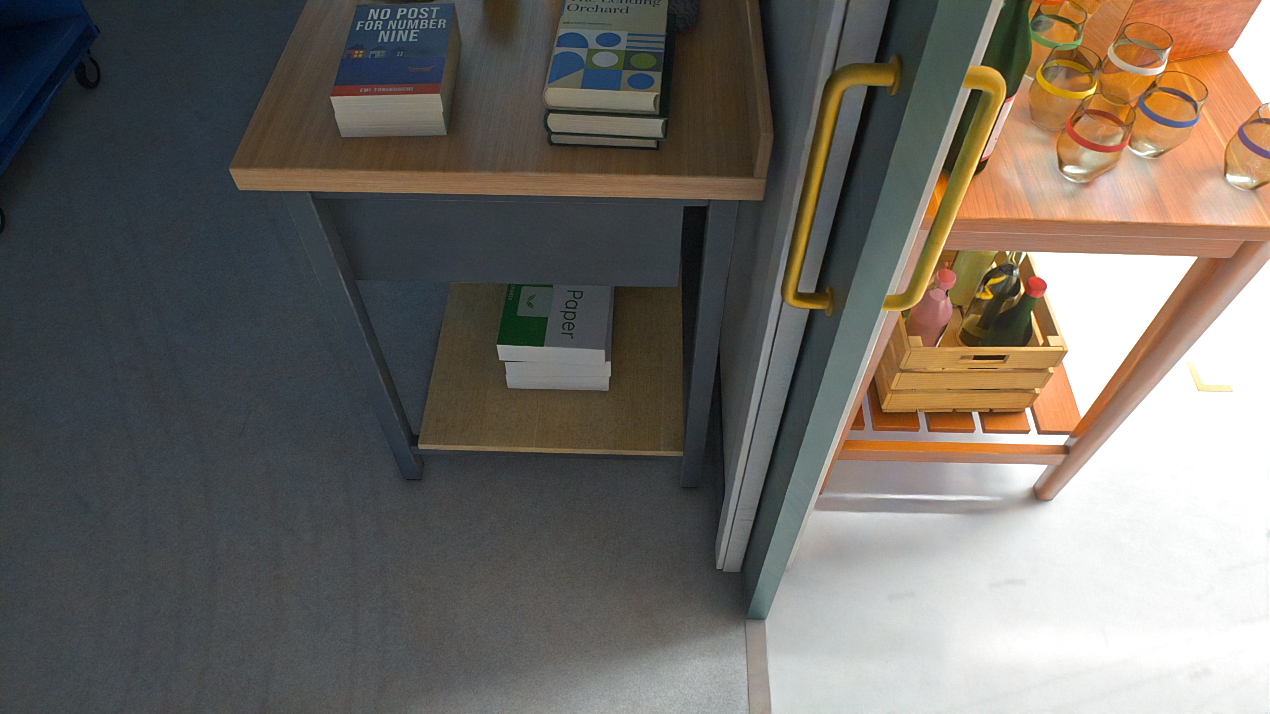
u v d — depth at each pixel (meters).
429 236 1.367
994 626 1.654
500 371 1.820
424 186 1.122
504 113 1.172
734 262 1.651
